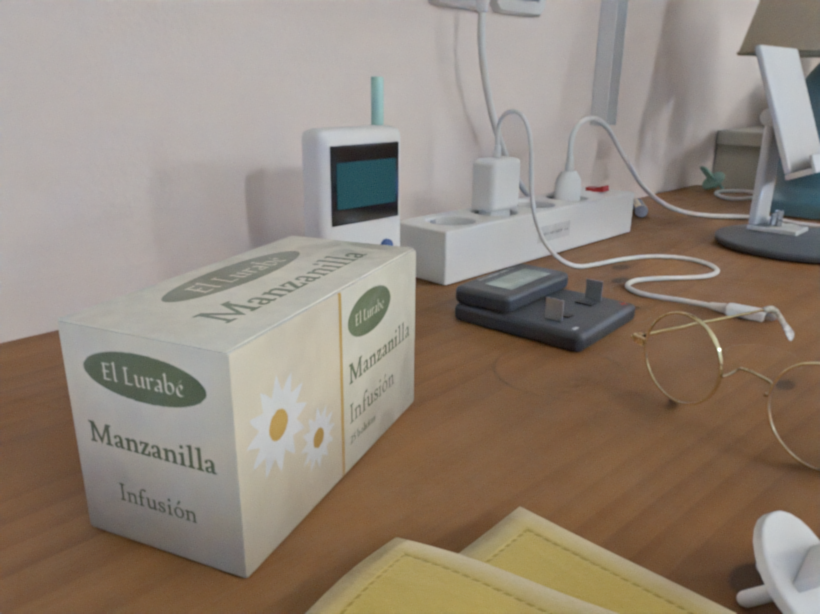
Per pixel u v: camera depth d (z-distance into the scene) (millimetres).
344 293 241
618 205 666
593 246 638
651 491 255
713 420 310
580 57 746
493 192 548
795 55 640
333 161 426
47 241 401
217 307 219
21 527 232
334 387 244
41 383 341
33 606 197
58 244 406
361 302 255
